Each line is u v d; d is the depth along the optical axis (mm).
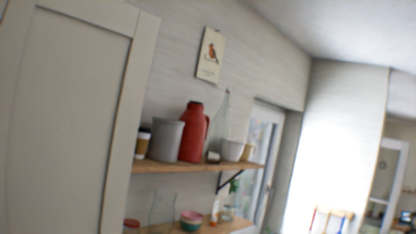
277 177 2588
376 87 2214
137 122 754
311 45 2188
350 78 2344
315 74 2519
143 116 1205
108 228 721
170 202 1404
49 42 547
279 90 2117
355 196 2215
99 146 684
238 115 1748
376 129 2185
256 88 1862
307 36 2003
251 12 1701
